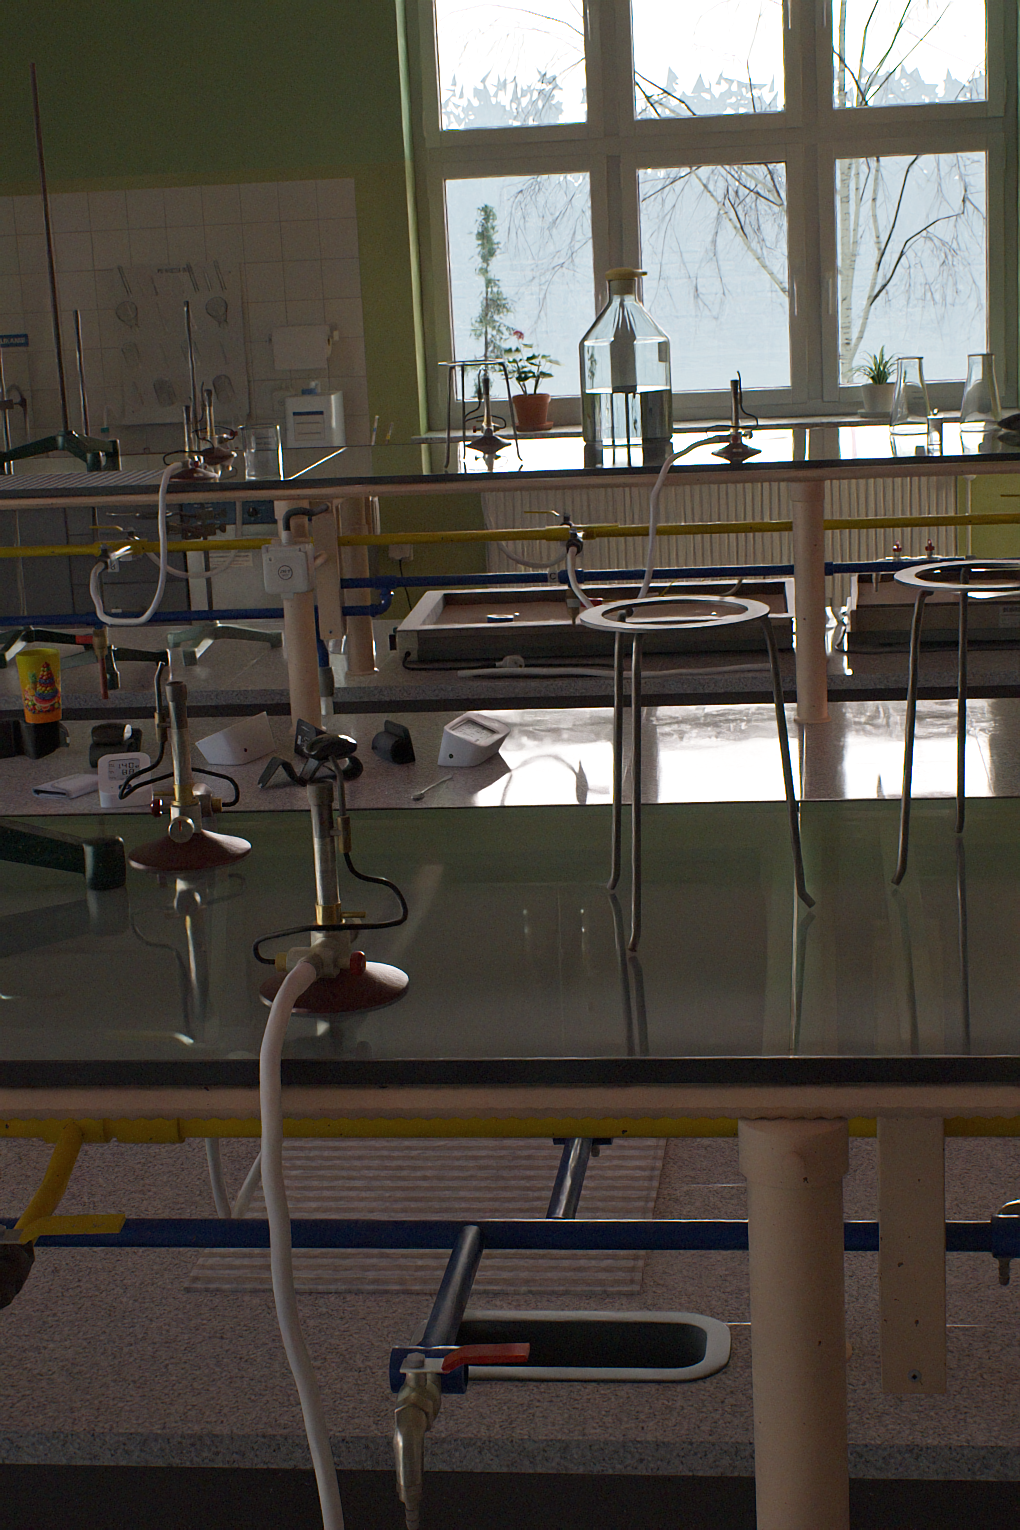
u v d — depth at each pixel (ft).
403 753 14.043
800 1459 4.610
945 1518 6.209
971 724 14.247
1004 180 30.010
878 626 16.627
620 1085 4.546
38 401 31.476
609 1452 6.282
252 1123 5.669
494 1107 4.556
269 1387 6.645
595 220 30.720
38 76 30.506
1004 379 30.541
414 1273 7.273
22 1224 5.357
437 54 30.567
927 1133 5.395
